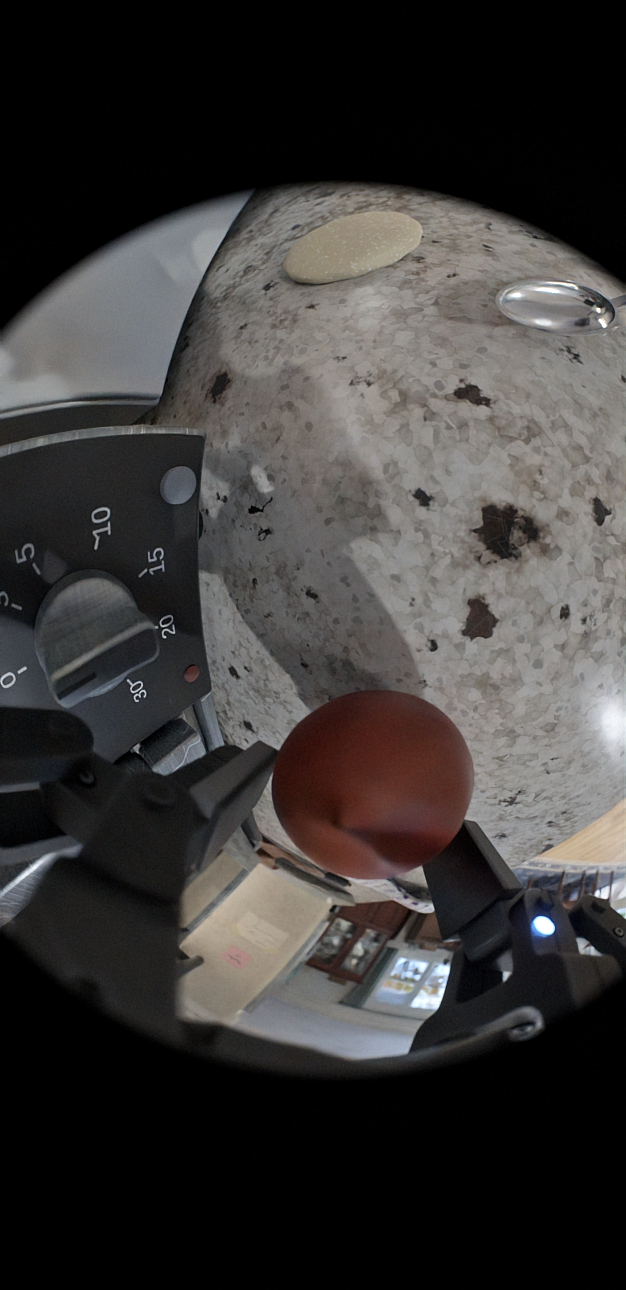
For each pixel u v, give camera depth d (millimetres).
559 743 69
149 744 82
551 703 67
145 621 52
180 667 91
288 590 102
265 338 56
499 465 51
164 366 66
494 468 52
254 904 465
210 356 68
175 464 57
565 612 56
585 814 67
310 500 83
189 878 201
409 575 78
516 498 53
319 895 494
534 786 80
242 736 178
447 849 53
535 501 50
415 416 55
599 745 58
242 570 110
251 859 224
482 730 85
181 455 57
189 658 94
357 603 90
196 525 75
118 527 50
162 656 81
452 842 53
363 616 91
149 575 66
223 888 202
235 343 60
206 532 113
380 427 62
